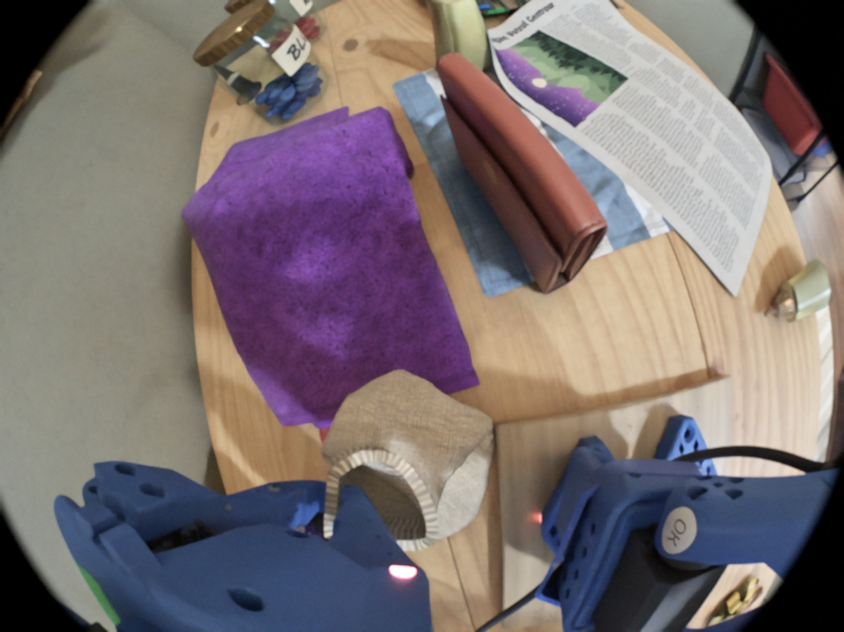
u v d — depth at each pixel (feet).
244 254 0.619
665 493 0.176
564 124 0.601
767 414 0.377
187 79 0.911
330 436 0.521
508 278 0.604
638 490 0.187
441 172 0.671
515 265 0.603
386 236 0.640
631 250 0.543
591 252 0.403
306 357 0.647
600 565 0.185
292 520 0.280
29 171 0.231
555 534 0.431
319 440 0.676
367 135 0.601
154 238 0.769
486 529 0.555
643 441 0.458
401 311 0.627
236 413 0.752
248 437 0.733
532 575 0.473
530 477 0.511
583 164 0.584
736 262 0.452
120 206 0.633
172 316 0.798
